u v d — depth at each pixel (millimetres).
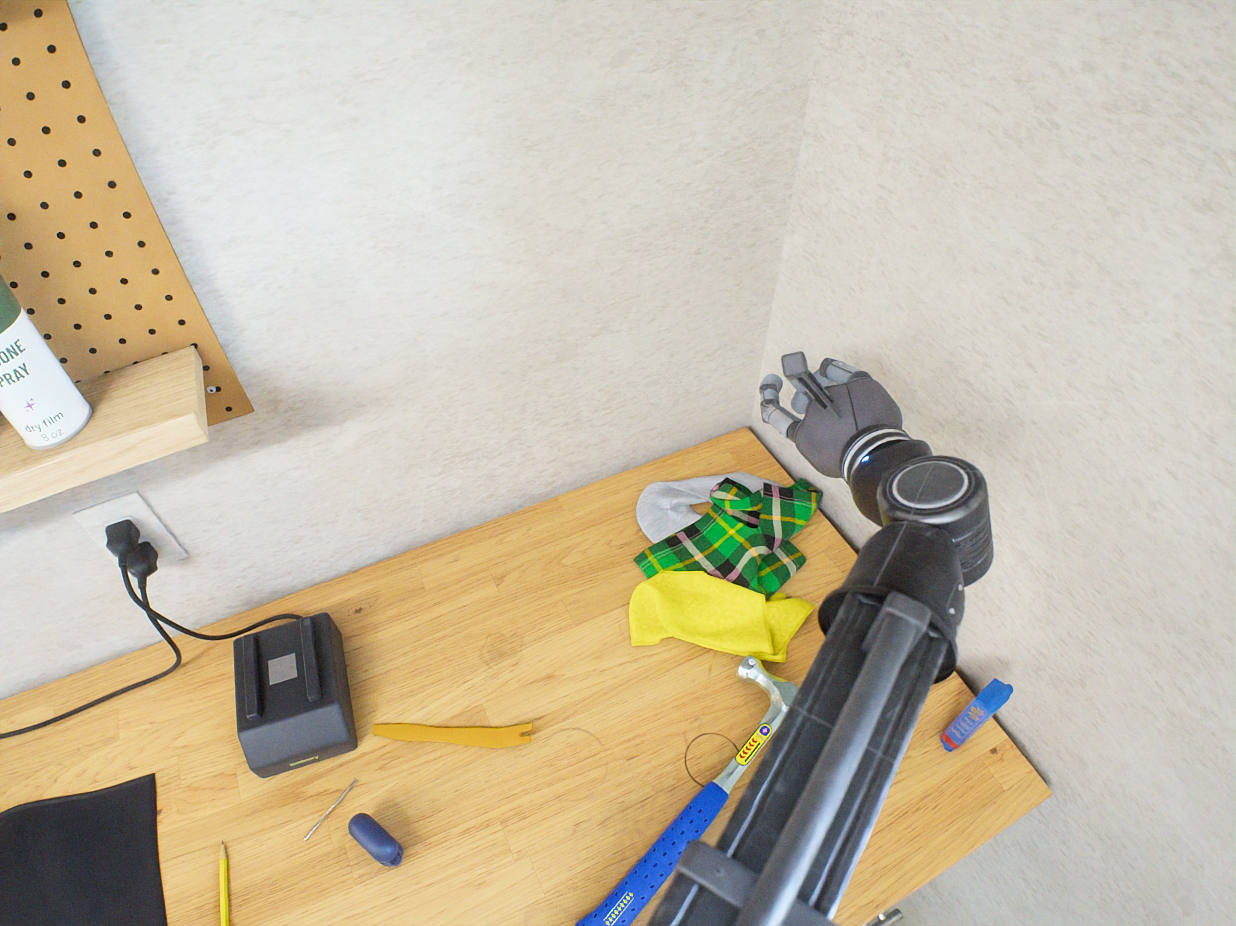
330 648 741
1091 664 613
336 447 752
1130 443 511
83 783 687
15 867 618
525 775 707
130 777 695
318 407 706
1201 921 551
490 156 607
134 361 562
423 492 859
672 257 778
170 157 490
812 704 353
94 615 752
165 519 711
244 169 522
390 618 829
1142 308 466
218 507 734
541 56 565
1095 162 459
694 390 956
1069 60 446
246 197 537
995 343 602
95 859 634
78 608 734
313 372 676
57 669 779
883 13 578
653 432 979
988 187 551
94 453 485
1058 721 673
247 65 473
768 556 873
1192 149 394
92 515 659
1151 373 476
